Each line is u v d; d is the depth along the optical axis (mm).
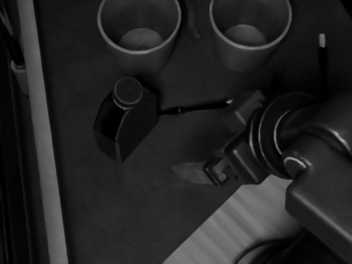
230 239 823
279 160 527
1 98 1491
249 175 551
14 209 1408
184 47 939
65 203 860
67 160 876
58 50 938
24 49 1028
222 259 813
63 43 942
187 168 631
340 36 947
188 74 923
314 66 928
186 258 814
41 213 1652
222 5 889
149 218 844
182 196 855
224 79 920
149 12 911
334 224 419
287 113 562
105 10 861
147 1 893
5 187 724
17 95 1735
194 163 627
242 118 552
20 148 1606
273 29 907
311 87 916
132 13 912
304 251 583
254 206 839
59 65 931
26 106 1762
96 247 829
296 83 918
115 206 850
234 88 915
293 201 436
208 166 581
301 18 958
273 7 887
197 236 824
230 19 929
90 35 946
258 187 849
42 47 960
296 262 578
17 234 1392
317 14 961
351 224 417
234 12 920
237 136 568
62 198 873
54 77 923
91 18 957
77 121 897
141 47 926
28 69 1014
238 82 918
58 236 915
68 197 859
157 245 830
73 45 941
